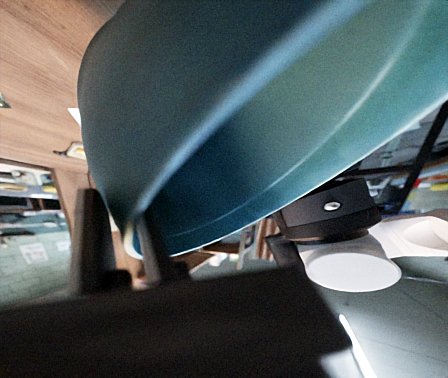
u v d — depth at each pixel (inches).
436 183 87.86
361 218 6.13
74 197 21.64
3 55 6.21
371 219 6.13
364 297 87.49
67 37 5.71
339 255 6.28
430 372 46.50
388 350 54.32
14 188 27.43
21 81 7.38
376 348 55.31
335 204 6.20
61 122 10.52
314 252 7.49
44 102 8.72
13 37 5.63
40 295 106.71
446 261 93.43
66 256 115.63
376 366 49.02
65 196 20.75
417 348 54.59
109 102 2.04
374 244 6.22
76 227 2.02
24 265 97.17
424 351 53.34
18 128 10.94
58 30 5.49
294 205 7.07
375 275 5.88
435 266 99.07
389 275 5.66
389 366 48.83
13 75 7.06
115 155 2.06
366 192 6.08
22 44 5.87
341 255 6.24
